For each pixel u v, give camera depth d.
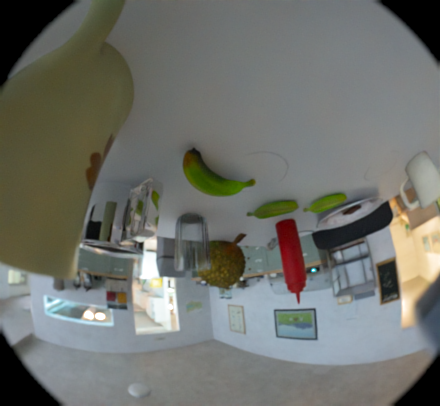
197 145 0.140
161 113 0.102
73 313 2.160
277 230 0.365
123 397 0.515
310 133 0.131
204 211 0.278
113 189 0.161
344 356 0.966
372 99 0.079
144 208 0.169
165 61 0.064
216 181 0.167
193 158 0.134
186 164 0.138
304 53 0.060
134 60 0.057
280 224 0.358
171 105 0.097
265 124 0.122
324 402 0.424
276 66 0.073
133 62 0.058
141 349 1.881
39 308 0.868
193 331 2.745
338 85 0.078
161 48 0.055
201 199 0.237
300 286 0.288
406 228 2.512
